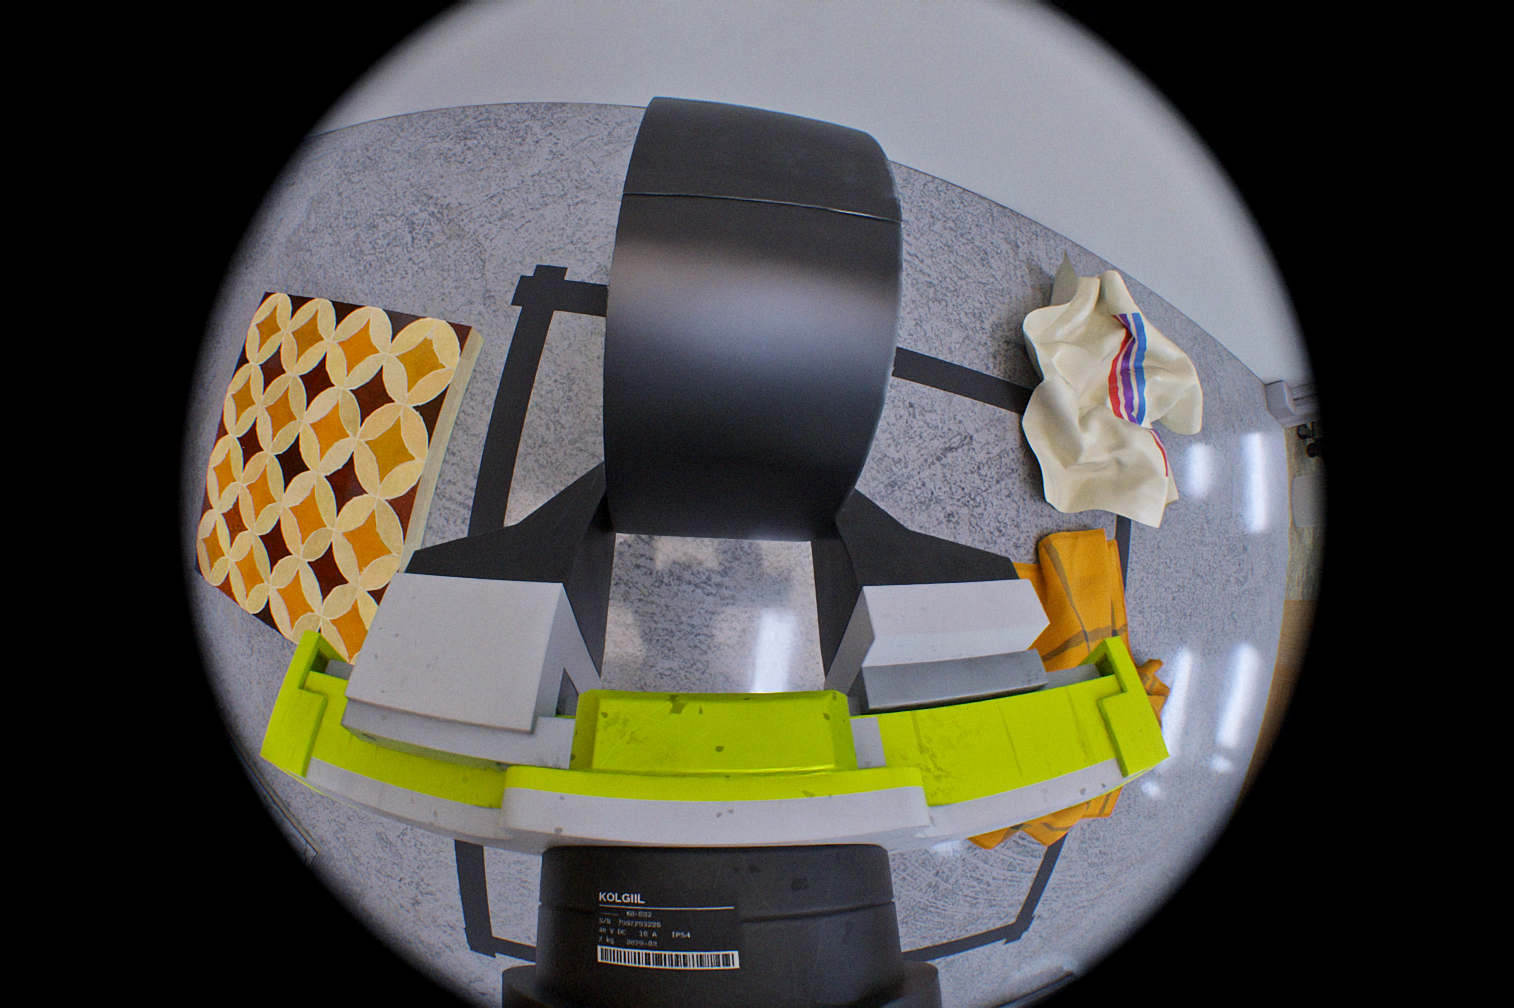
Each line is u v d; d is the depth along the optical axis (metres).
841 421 0.086
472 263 0.239
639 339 0.074
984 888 0.259
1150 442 0.239
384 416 0.207
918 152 0.274
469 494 0.231
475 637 0.071
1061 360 0.281
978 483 0.277
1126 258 0.305
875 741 0.065
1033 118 0.210
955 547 0.099
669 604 0.243
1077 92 0.174
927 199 0.291
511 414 0.237
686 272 0.072
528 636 0.072
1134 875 0.286
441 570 0.083
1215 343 0.349
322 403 0.200
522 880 0.214
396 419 0.208
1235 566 0.328
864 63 0.208
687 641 0.243
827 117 0.260
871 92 0.230
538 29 0.184
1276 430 0.371
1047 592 0.262
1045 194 0.275
